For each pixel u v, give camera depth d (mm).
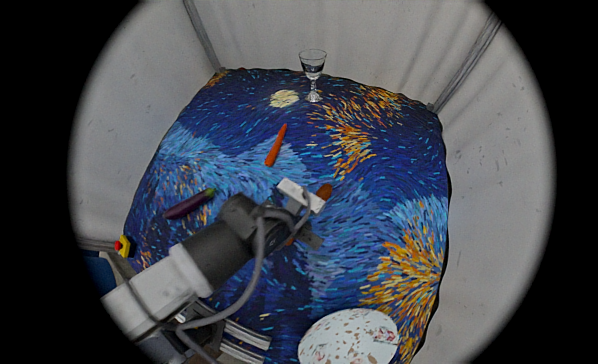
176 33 353
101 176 256
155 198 418
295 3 351
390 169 449
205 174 452
